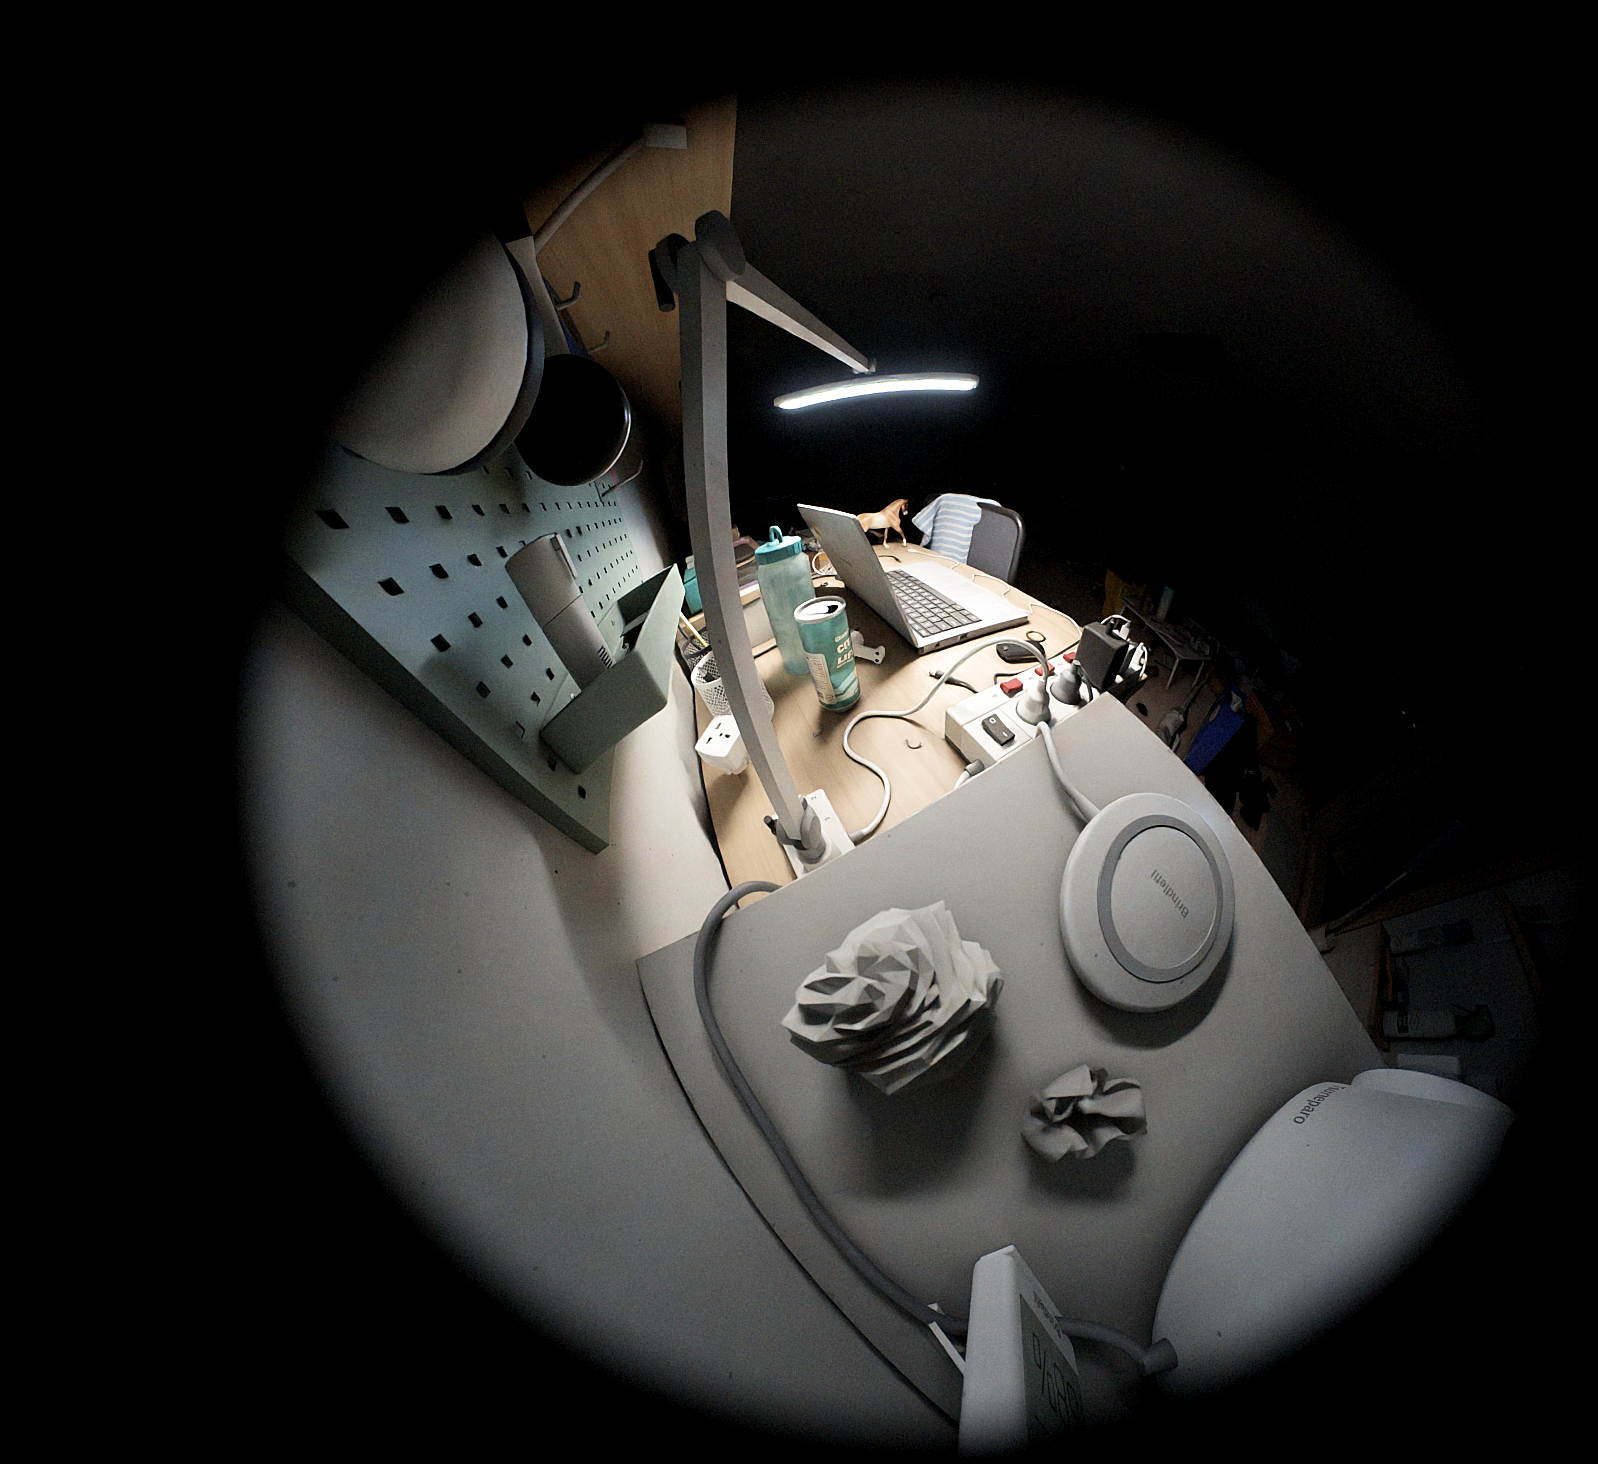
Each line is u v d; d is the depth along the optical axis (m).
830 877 0.111
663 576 0.184
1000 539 0.605
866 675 0.422
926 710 0.383
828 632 0.288
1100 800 0.130
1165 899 0.091
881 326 0.599
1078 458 2.466
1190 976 0.069
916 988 0.064
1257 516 1.159
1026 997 0.084
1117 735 0.152
